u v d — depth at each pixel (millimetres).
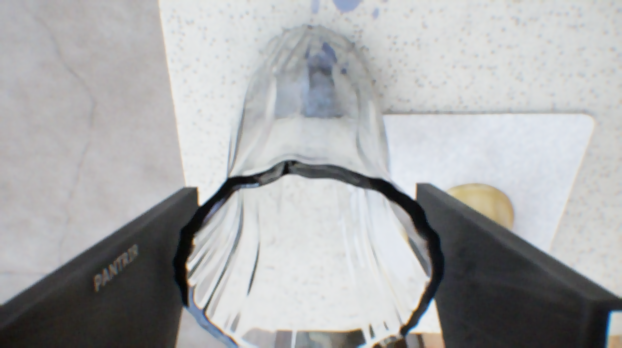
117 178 1337
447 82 272
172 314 92
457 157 296
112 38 1114
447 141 289
